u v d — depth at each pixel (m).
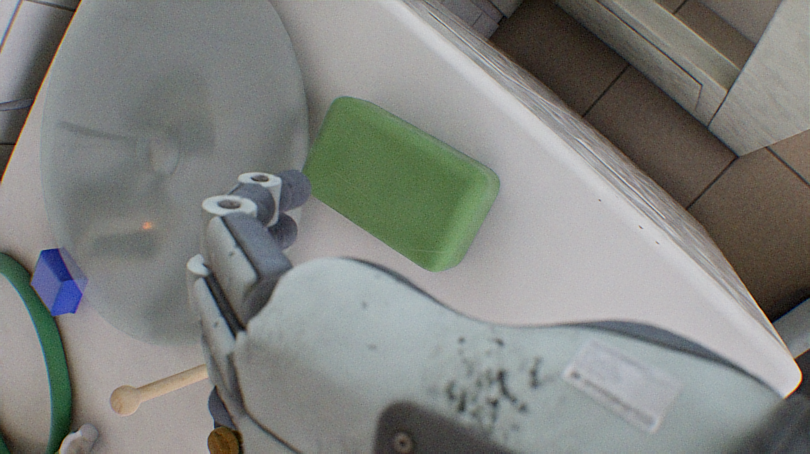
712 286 0.226
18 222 0.429
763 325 0.244
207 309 0.125
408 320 0.088
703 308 0.225
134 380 0.377
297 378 0.091
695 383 0.072
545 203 0.250
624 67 1.014
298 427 0.094
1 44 0.428
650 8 0.586
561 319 0.251
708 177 0.967
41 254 0.383
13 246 0.435
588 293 0.245
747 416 0.068
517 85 0.381
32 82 0.478
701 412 0.068
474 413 0.078
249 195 0.141
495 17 1.083
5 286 0.445
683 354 0.077
